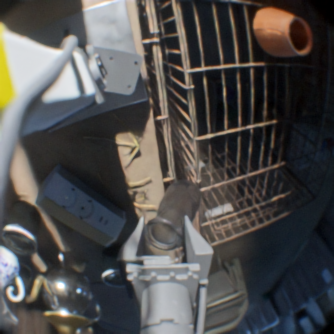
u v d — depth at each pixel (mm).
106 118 353
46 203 351
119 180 436
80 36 250
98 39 261
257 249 2604
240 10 840
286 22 249
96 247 553
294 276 3707
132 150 403
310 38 264
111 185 439
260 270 3279
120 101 333
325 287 2447
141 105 354
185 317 171
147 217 520
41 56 92
